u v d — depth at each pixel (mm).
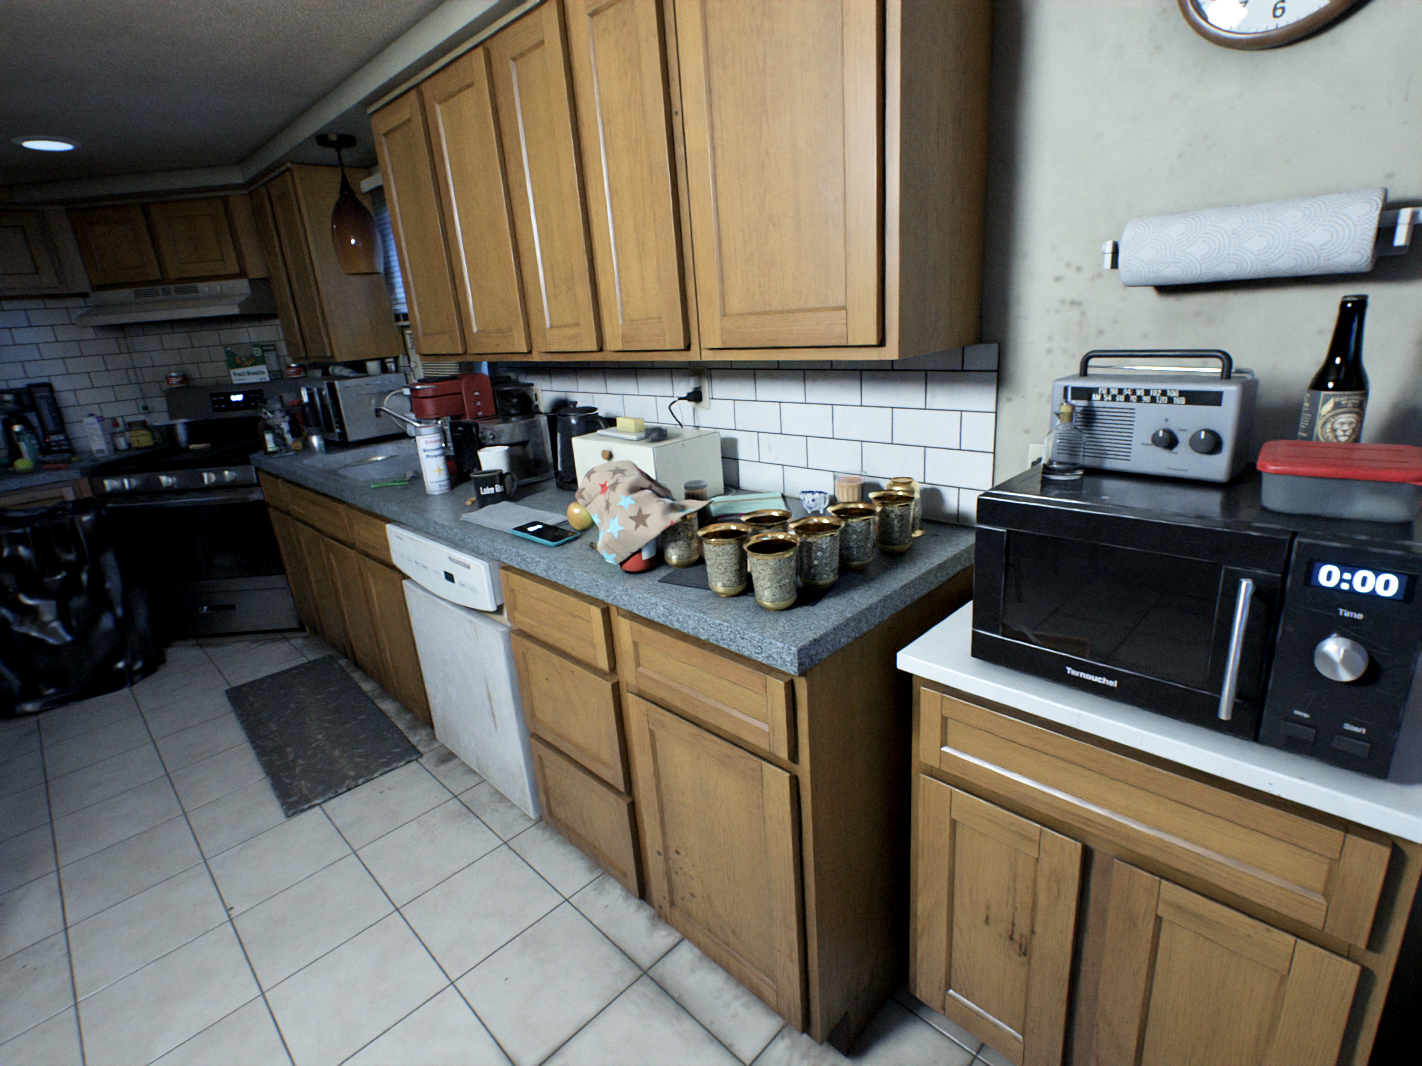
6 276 3118
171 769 2469
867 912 1337
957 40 1124
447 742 2249
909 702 1318
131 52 1802
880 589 1187
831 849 1202
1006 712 1047
